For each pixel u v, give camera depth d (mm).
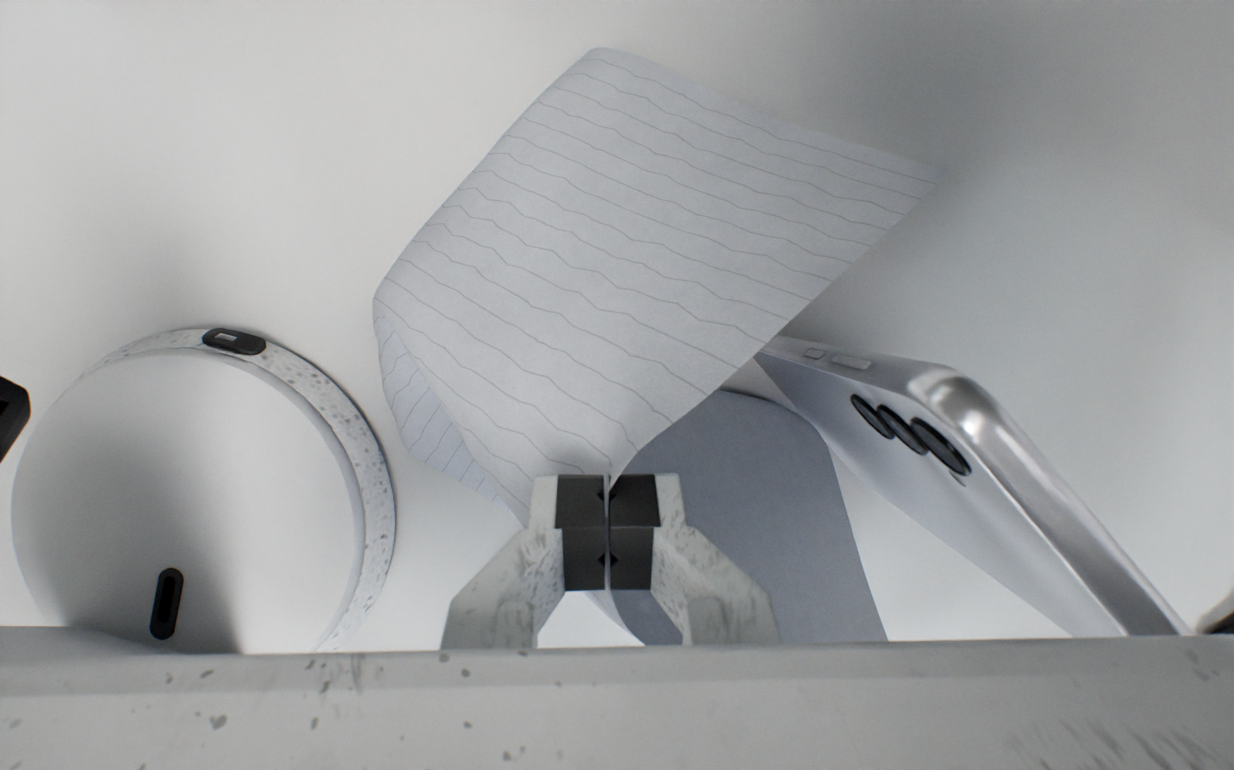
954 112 258
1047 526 103
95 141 269
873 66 258
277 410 253
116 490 258
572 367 159
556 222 192
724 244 167
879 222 160
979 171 260
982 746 75
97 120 268
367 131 266
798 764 74
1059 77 256
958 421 103
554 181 202
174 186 270
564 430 155
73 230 273
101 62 266
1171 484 270
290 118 266
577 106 217
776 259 157
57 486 259
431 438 269
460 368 177
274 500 257
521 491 163
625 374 148
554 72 261
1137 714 79
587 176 200
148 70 266
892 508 274
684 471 224
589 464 149
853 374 137
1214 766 74
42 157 270
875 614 225
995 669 84
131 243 272
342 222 269
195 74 265
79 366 278
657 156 198
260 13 262
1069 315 265
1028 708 79
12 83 268
